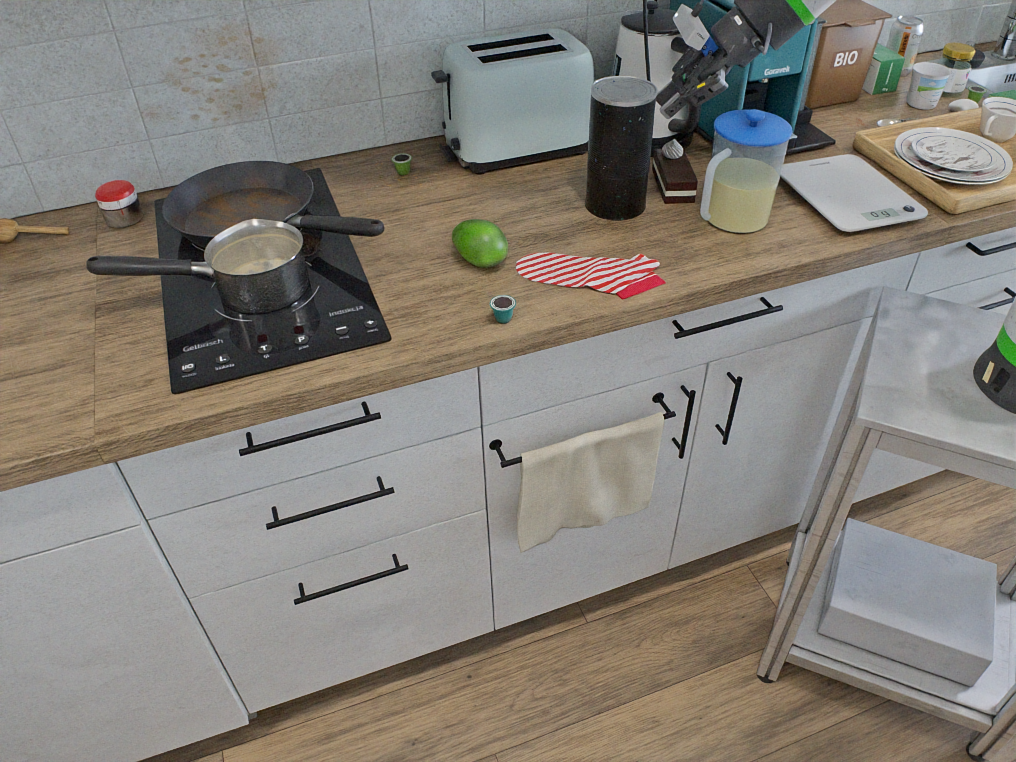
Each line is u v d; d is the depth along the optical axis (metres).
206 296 1.172
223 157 1.421
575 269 1.213
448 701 1.655
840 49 1.542
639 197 1.303
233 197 1.372
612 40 1.548
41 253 1.274
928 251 1.382
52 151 1.309
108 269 1.073
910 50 1.697
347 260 1.235
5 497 0.991
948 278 1.455
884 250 1.273
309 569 1.323
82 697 1.291
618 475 1.377
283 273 1.117
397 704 1.651
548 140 1.430
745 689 1.663
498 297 1.120
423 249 1.263
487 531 1.433
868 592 1.542
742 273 1.205
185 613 1.251
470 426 1.244
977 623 1.487
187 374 1.048
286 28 1.323
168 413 1.002
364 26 1.366
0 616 1.114
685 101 1.197
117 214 1.306
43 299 1.183
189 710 1.420
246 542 1.228
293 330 1.111
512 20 1.453
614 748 1.578
